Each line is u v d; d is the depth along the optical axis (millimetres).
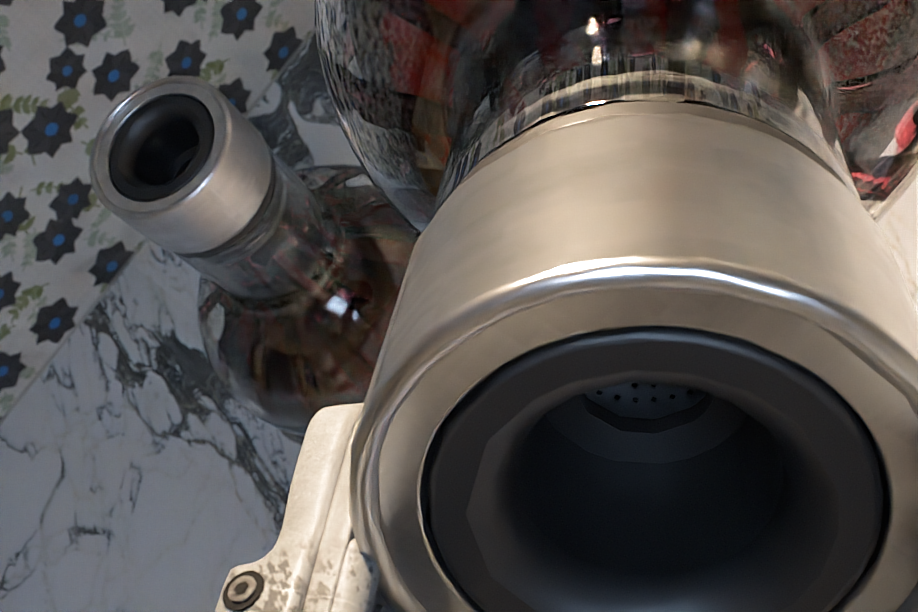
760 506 134
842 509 120
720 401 147
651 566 138
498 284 111
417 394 119
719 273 106
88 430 693
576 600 135
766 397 114
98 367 707
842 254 116
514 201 125
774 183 124
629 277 107
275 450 646
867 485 118
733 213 115
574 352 114
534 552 134
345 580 127
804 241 115
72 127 645
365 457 122
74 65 625
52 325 707
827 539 123
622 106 140
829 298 107
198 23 675
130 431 683
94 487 676
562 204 119
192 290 706
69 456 690
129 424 685
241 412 663
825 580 126
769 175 125
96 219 691
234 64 712
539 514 137
